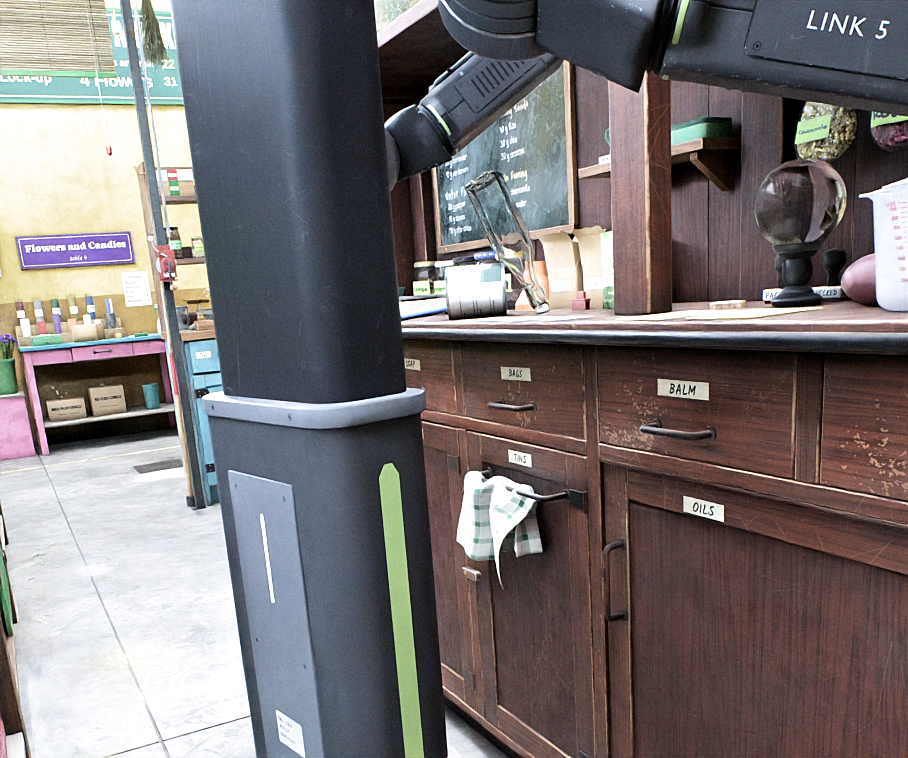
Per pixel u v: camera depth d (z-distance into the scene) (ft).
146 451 20.168
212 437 2.575
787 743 3.438
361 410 2.113
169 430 23.362
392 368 2.215
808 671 3.275
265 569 2.468
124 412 21.954
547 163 5.954
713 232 4.788
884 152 3.826
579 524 4.390
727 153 4.534
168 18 21.759
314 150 2.001
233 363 2.466
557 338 3.912
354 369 2.144
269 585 2.470
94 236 22.006
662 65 1.546
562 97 5.683
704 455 3.511
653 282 3.986
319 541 2.206
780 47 1.480
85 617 9.413
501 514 4.673
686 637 3.865
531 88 3.287
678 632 3.908
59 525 13.690
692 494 3.642
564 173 5.808
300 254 2.074
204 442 13.847
